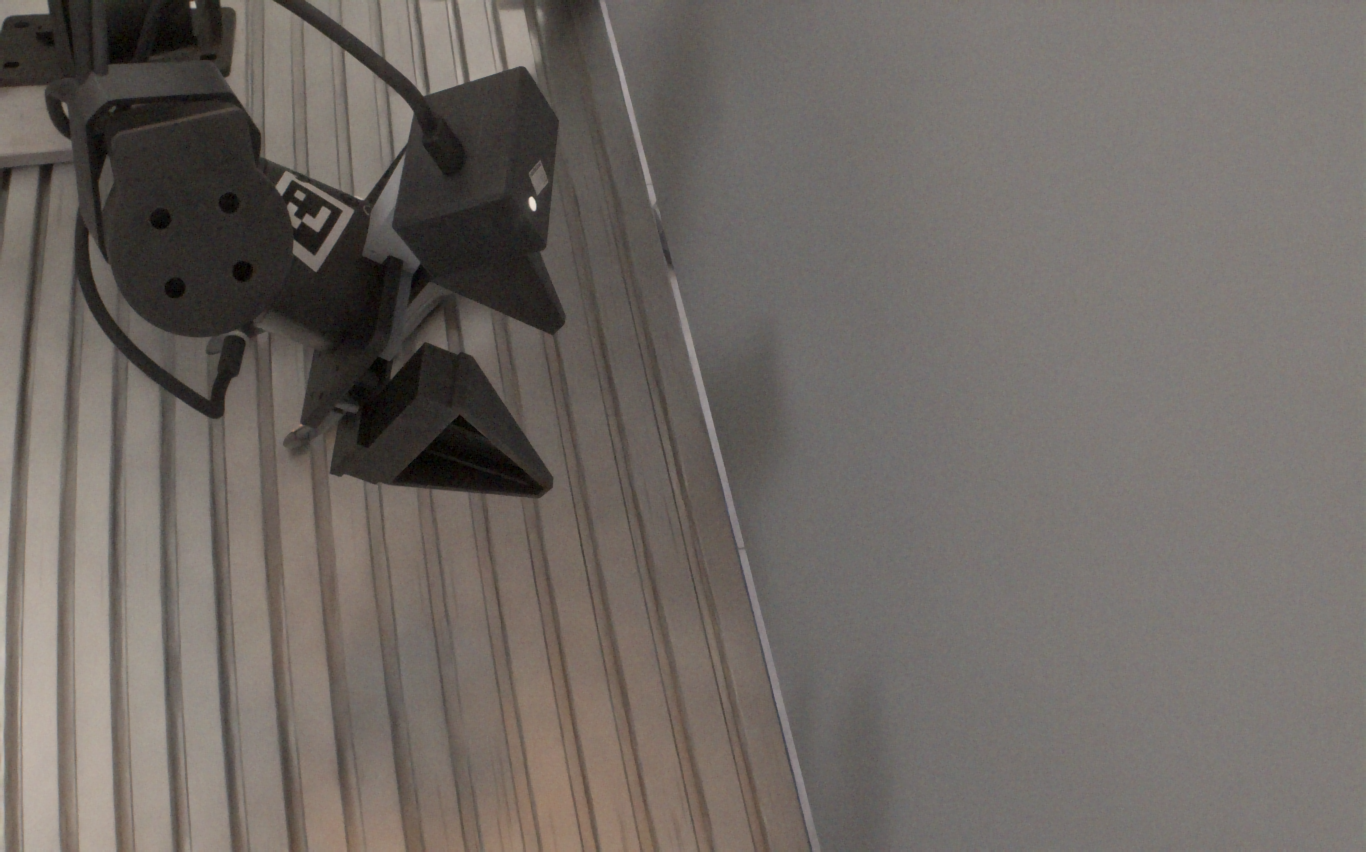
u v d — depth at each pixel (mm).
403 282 529
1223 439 393
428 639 814
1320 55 333
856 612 699
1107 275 448
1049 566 502
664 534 880
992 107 515
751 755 807
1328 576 349
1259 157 363
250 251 439
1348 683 342
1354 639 339
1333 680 348
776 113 756
